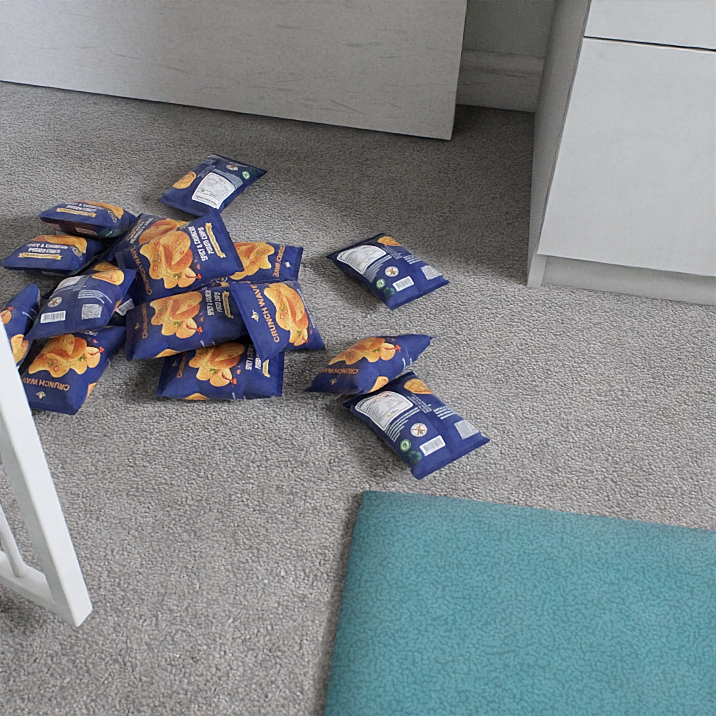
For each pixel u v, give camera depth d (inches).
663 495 38.62
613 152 41.21
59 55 59.68
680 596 34.69
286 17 54.72
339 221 51.99
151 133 58.19
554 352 44.74
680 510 38.08
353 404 40.37
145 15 56.50
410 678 32.00
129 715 31.15
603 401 42.46
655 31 37.21
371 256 46.75
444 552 35.78
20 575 32.46
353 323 45.81
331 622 33.89
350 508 37.64
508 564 35.48
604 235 44.31
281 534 36.62
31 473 26.37
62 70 60.41
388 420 38.99
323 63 56.27
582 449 40.31
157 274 43.38
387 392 40.55
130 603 34.20
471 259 49.84
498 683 31.96
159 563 35.48
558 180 42.67
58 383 39.98
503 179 55.61
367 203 53.35
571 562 35.64
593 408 42.12
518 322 46.24
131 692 31.73
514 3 57.42
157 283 43.30
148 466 38.89
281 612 34.13
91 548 35.88
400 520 36.81
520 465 39.55
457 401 42.17
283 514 37.32
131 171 55.01
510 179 55.64
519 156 57.55
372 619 33.60
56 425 40.39
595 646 33.09
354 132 59.03
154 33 57.21
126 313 43.04
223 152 56.84
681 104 39.14
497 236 51.42
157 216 47.90
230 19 55.54
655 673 32.42
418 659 32.52
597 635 33.41
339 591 34.84
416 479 38.83
